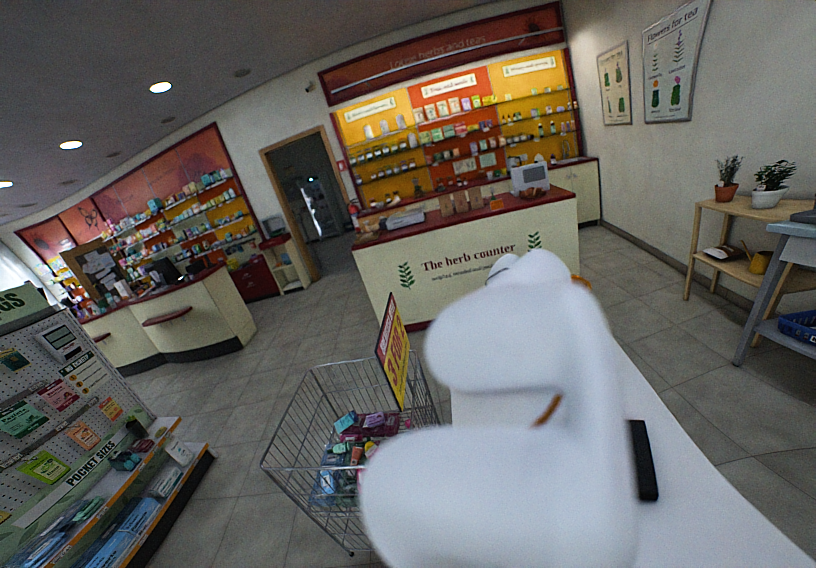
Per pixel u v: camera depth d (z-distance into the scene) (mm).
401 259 2416
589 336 165
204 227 4372
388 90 3521
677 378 1435
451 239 2302
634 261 2645
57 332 1340
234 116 3775
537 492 129
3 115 2092
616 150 2817
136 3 1516
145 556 1317
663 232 2395
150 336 3495
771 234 1409
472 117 3567
